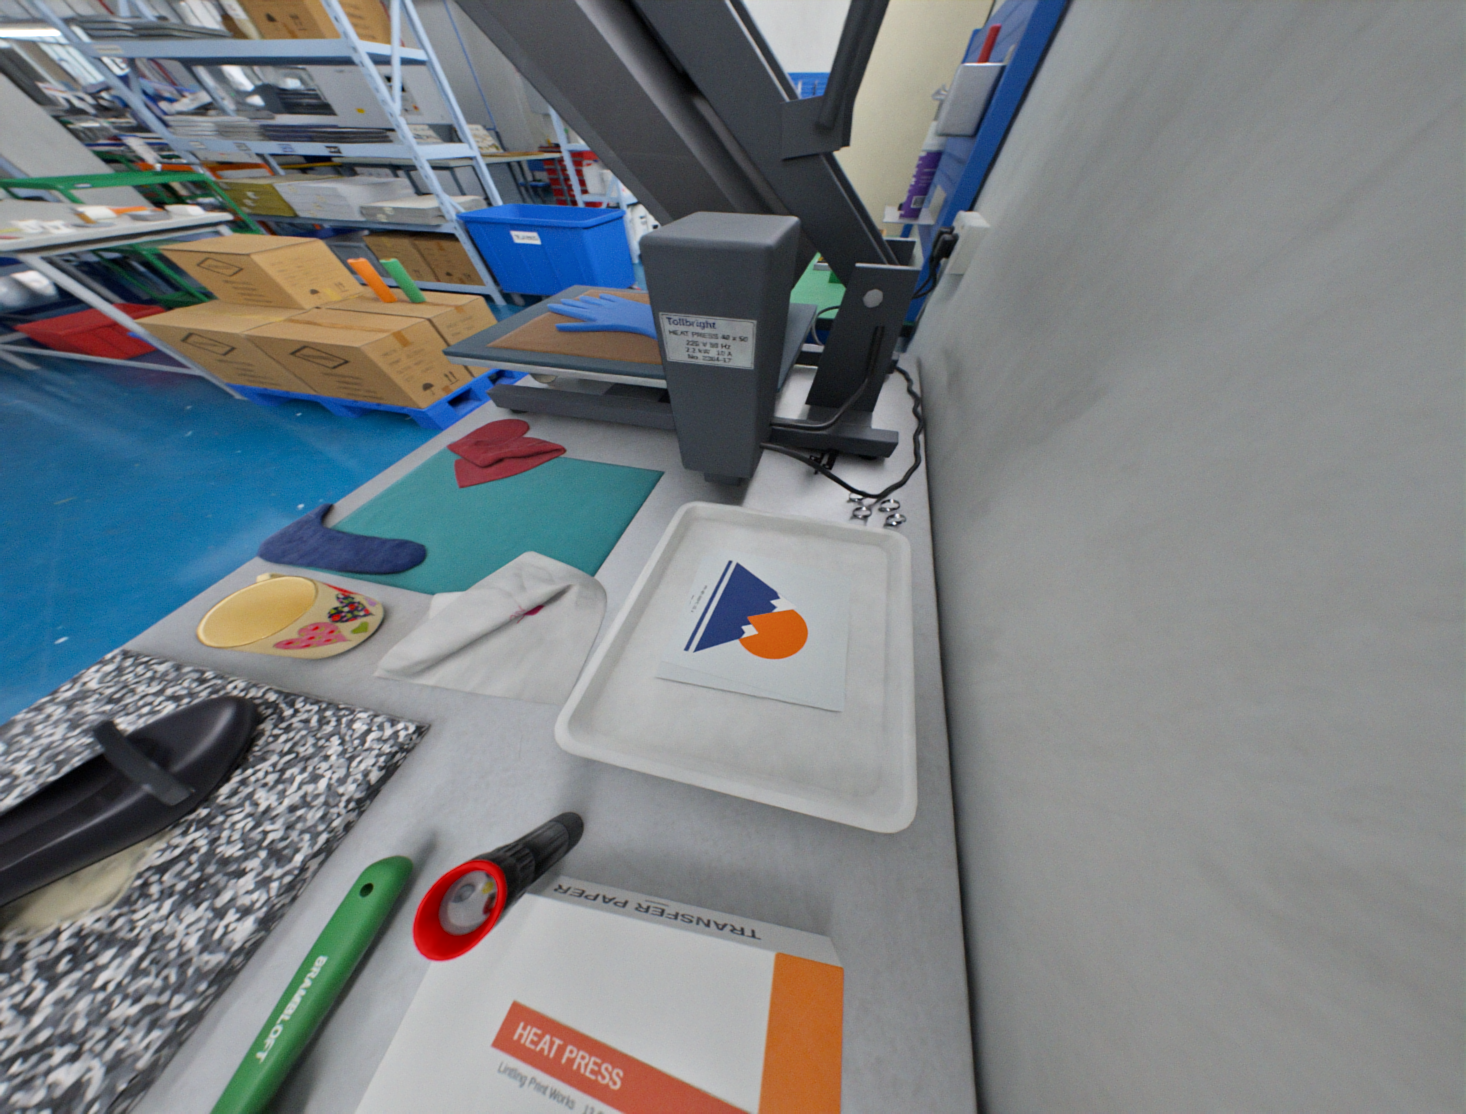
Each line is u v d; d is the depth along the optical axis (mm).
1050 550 267
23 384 2099
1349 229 152
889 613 379
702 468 440
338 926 210
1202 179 228
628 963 202
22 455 1668
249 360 1653
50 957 209
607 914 215
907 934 231
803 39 4061
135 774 232
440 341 1714
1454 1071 88
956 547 409
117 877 230
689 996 195
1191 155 242
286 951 223
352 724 291
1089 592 225
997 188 627
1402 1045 95
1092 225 328
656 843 259
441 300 1797
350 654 347
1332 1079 103
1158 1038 140
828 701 320
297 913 234
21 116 2955
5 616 1138
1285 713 131
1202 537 173
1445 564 108
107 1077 183
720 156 337
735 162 360
